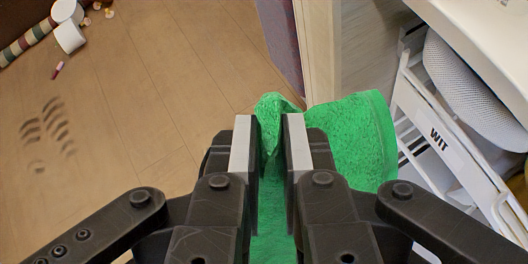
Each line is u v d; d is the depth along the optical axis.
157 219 0.087
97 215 0.085
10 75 1.636
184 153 1.288
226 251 0.068
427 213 0.082
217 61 1.428
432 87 0.840
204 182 0.096
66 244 0.076
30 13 1.614
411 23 0.516
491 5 0.293
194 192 0.093
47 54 1.636
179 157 1.285
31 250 1.224
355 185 0.162
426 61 0.497
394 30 0.560
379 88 0.692
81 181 1.309
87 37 1.624
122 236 0.079
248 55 1.416
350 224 0.073
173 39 1.515
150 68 1.470
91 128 1.399
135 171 1.290
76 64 1.563
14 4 1.520
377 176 0.169
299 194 0.091
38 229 1.255
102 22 1.648
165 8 1.605
